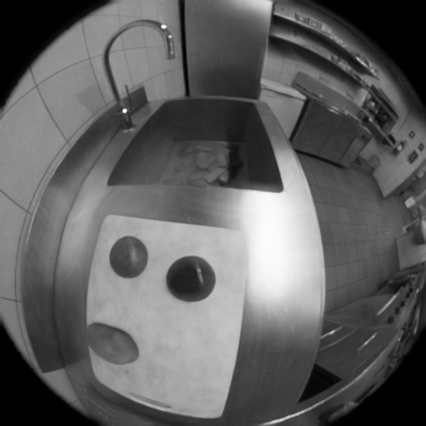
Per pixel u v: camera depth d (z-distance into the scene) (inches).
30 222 3.92
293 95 35.80
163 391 3.13
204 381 3.88
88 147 9.77
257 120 16.75
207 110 20.17
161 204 9.02
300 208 9.08
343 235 44.47
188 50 21.66
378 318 8.39
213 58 25.03
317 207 50.11
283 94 37.70
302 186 9.98
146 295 6.18
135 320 5.46
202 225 8.44
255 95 37.44
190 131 24.65
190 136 25.83
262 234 8.24
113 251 6.08
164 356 4.61
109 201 9.13
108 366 3.34
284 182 10.05
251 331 5.78
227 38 17.14
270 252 7.76
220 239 7.65
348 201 52.61
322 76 31.23
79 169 9.30
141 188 9.60
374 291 30.18
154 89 19.84
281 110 45.19
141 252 6.59
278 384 3.55
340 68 17.86
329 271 38.42
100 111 9.83
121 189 9.60
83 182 10.18
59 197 7.19
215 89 36.96
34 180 4.08
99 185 9.88
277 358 4.74
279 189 10.76
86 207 8.89
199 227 7.93
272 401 2.59
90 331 3.43
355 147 44.53
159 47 12.75
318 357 9.11
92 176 10.45
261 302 6.52
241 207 9.00
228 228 8.38
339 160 57.27
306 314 5.94
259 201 9.22
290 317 5.98
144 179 17.47
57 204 7.01
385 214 50.45
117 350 3.21
